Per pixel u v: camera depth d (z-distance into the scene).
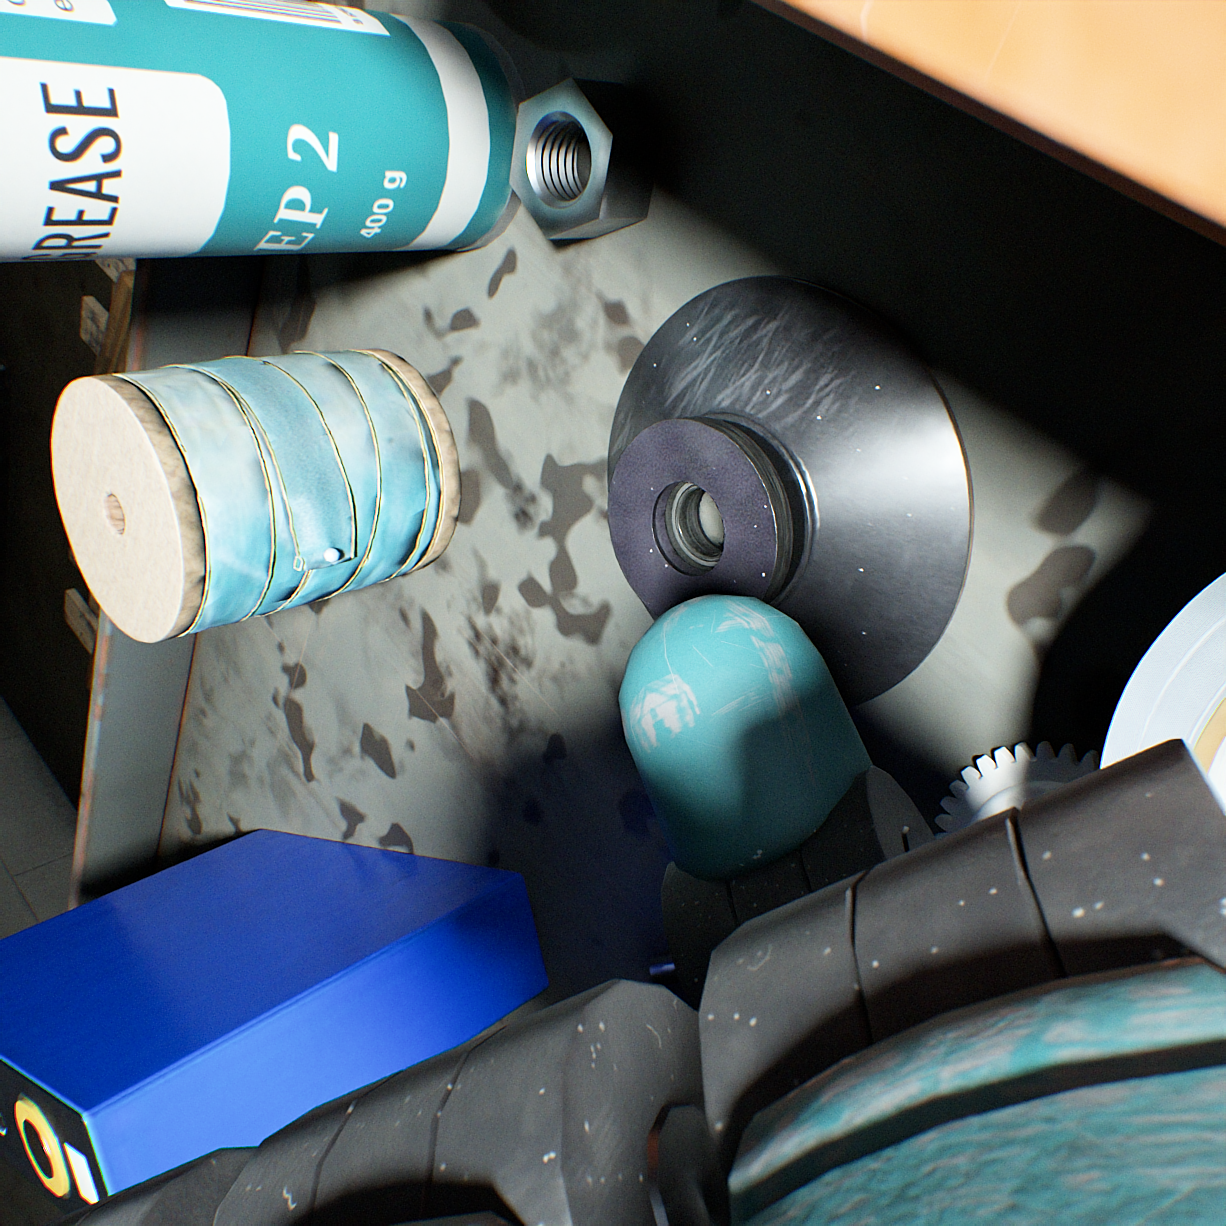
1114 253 0.198
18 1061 0.303
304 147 0.238
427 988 0.336
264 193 0.237
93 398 0.283
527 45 0.274
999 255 0.211
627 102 0.254
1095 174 0.077
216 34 0.223
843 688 0.255
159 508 0.275
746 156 0.242
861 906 0.060
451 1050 0.077
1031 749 0.233
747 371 0.240
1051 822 0.057
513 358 0.306
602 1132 0.063
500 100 0.273
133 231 0.225
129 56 0.209
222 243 0.244
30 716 2.956
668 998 0.077
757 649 0.149
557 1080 0.063
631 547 0.251
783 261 0.242
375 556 0.322
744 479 0.226
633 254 0.269
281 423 0.293
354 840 0.433
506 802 0.361
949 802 0.246
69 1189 0.291
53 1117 0.283
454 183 0.270
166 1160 0.279
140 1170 0.274
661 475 0.240
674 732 0.148
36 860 2.777
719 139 0.245
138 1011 0.319
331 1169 0.069
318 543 0.300
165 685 0.484
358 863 0.409
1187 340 0.194
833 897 0.062
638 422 0.268
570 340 0.290
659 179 0.258
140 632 0.301
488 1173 0.061
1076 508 0.214
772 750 0.144
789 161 0.235
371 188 0.255
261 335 0.385
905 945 0.055
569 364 0.292
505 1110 0.064
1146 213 0.193
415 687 0.378
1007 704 0.234
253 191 0.235
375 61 0.249
